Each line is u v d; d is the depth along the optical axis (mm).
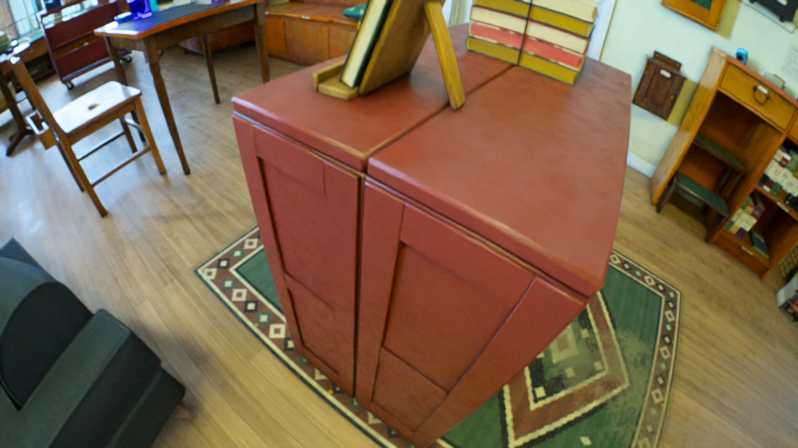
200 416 803
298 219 474
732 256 1172
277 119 374
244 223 1334
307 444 770
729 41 909
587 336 957
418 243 321
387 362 540
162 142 1808
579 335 962
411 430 704
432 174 296
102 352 460
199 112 2062
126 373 489
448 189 281
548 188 286
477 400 411
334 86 404
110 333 487
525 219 257
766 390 645
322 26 2217
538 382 864
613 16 1331
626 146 357
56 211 1391
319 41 2321
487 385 374
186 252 1223
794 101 609
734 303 969
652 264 1167
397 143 331
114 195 1470
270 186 477
